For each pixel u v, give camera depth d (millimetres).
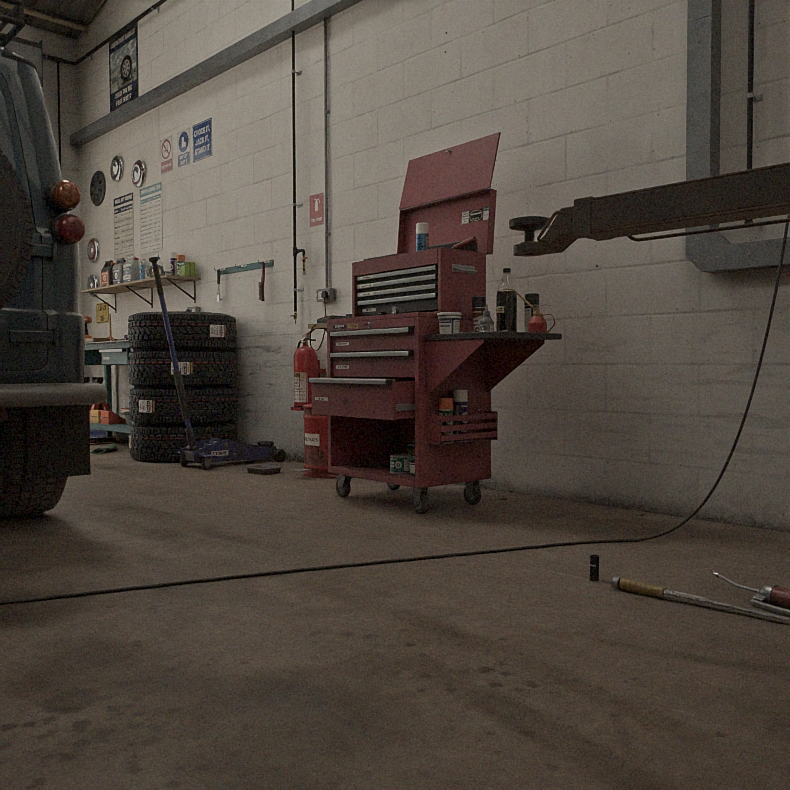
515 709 1500
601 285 3640
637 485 3534
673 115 3363
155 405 5340
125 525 3258
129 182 7150
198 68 6021
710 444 3285
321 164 5118
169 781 1244
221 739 1384
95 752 1339
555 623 2000
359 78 4825
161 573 2498
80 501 3845
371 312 3916
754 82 3115
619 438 3594
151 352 5345
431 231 4037
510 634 1919
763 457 3129
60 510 3605
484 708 1505
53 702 1539
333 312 5071
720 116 3217
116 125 7237
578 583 2366
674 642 1860
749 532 3077
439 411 3427
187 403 5040
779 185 1719
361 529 3161
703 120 3168
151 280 6298
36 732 1413
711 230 1982
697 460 3328
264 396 5668
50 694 1577
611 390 3617
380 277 3853
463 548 2825
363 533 3085
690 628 1958
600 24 3606
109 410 6864
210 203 6136
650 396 3476
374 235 4765
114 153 7361
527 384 3963
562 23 3754
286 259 5427
